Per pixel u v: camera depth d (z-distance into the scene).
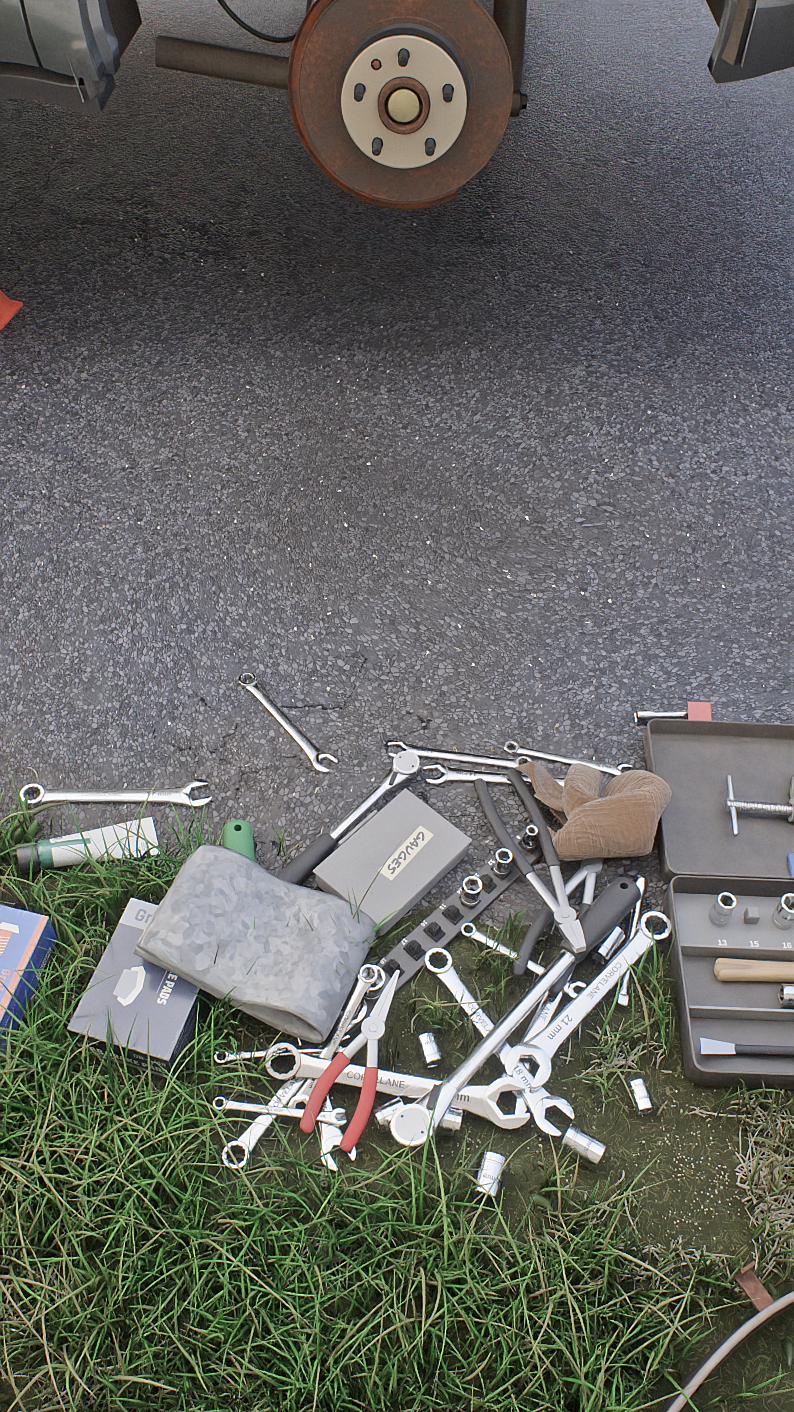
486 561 1.652
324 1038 1.177
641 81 2.539
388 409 1.845
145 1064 1.184
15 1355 1.022
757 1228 1.114
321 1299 1.079
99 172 2.240
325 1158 1.102
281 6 2.701
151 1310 1.029
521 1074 1.195
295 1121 1.176
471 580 1.629
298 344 1.938
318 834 1.374
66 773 1.414
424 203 1.646
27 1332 0.991
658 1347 1.032
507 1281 1.089
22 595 1.584
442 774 1.423
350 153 1.590
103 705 1.477
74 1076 1.129
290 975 1.188
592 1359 0.998
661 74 2.561
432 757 1.442
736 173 2.318
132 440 1.780
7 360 1.886
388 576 1.628
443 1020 1.216
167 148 2.302
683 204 2.241
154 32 2.600
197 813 1.386
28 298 1.989
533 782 1.380
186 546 1.649
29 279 2.022
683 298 2.054
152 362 1.896
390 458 1.776
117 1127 1.090
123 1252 1.039
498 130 1.561
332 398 1.857
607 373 1.919
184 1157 1.080
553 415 1.850
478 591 1.616
